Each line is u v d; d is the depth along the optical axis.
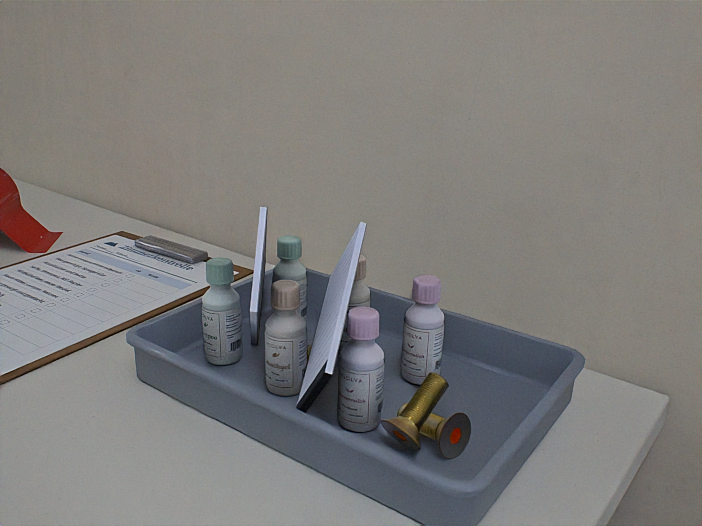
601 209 0.519
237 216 0.789
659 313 0.513
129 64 0.841
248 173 0.758
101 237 0.820
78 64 0.912
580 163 0.520
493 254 0.590
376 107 0.625
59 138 0.995
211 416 0.468
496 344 0.531
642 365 0.532
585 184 0.522
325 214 0.701
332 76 0.648
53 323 0.594
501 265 0.588
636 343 0.530
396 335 0.588
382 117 0.624
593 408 0.494
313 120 0.677
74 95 0.939
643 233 0.504
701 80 0.452
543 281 0.567
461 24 0.550
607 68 0.488
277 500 0.393
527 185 0.553
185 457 0.428
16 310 0.617
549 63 0.514
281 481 0.409
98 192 0.966
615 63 0.484
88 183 0.977
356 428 0.449
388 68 0.606
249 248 0.791
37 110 1.014
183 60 0.776
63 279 0.690
